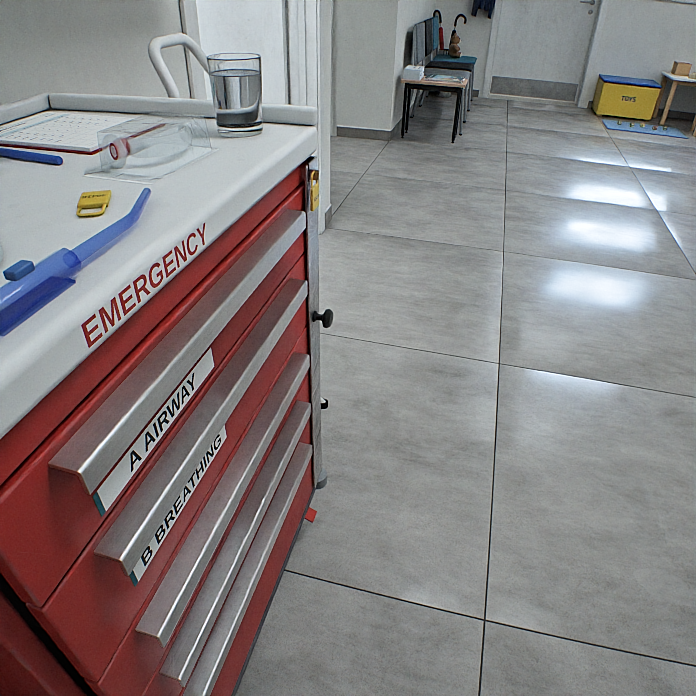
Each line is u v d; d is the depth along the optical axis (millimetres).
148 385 396
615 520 1290
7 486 305
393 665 1007
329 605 1104
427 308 2086
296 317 812
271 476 761
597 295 2209
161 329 443
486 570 1177
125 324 396
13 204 479
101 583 411
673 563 1191
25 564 323
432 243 2580
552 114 5184
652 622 1076
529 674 994
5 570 317
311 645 1035
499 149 4019
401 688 972
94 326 349
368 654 1023
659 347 1908
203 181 533
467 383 1716
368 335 1924
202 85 1313
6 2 746
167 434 487
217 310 485
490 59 5509
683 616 1086
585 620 1082
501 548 1224
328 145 2533
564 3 5201
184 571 526
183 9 1172
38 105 788
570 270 2389
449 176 3435
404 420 1570
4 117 733
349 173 3429
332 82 3960
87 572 390
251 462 647
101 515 397
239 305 529
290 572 1165
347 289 2192
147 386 395
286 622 1072
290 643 1037
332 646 1034
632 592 1133
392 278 2279
